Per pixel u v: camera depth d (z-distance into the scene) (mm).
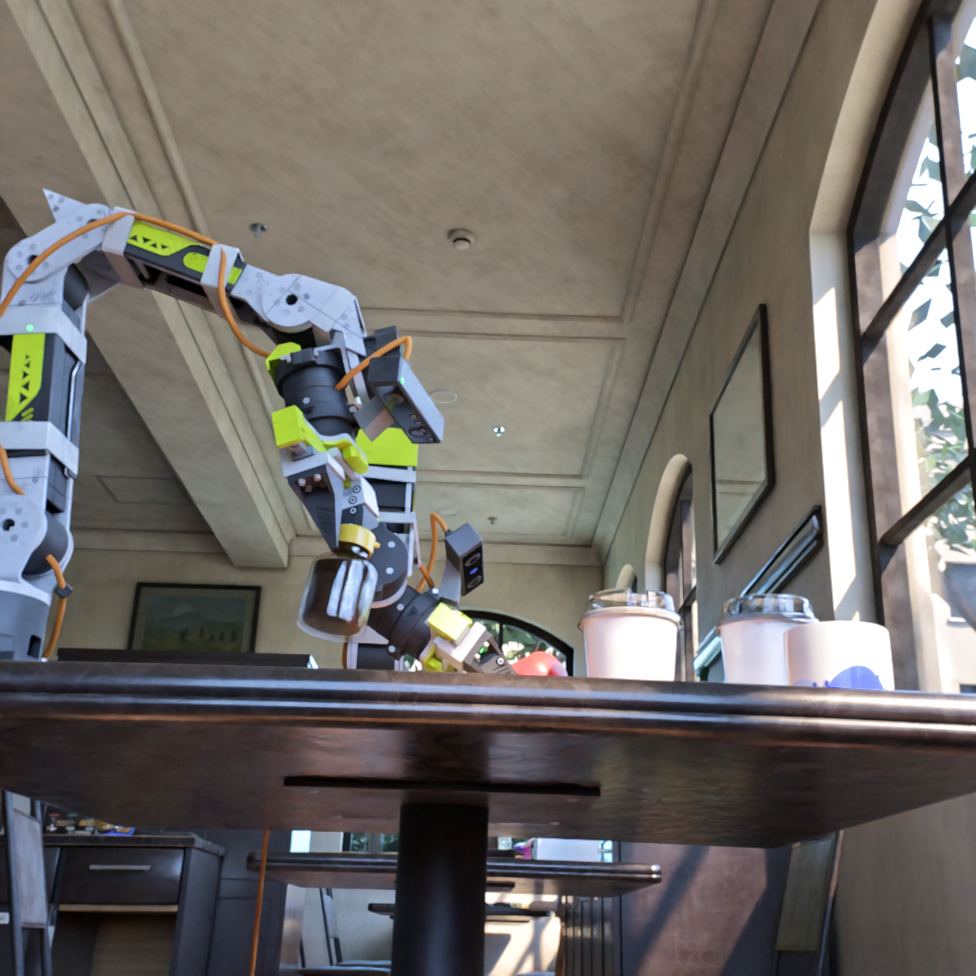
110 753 811
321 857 2190
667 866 3010
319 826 1307
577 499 7522
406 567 1130
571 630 8336
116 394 6321
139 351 5354
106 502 7922
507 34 3738
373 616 1178
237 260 1126
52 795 1060
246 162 4391
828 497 3144
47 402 1088
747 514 3933
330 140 4251
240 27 3759
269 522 7690
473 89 3975
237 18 3724
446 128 4165
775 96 3842
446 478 7306
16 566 1033
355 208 4632
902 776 789
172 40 3827
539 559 8496
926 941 2405
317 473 1000
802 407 3405
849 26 3152
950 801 2296
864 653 873
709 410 4636
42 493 1061
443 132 4185
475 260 4950
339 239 4840
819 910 2402
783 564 3453
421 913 969
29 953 3637
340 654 8252
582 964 3712
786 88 3756
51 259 1139
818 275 3373
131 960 4067
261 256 4984
